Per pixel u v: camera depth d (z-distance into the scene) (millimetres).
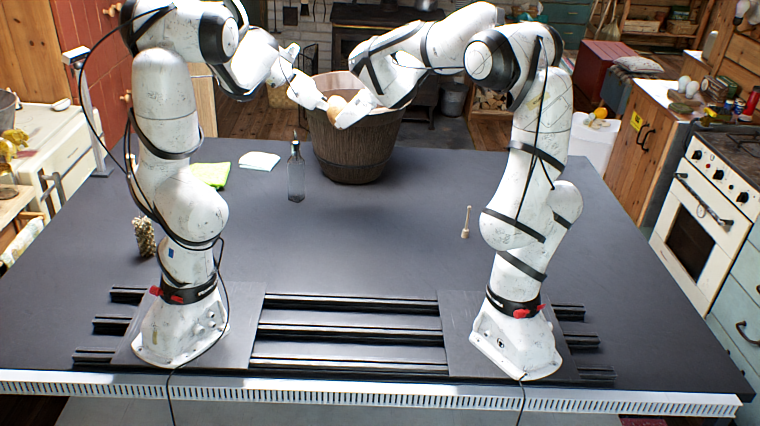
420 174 2108
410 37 1242
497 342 1302
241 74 1405
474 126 4547
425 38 1217
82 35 2339
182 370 1266
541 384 1293
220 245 1665
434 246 1725
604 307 1533
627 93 4582
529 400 1269
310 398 1264
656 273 1676
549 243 1208
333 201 1910
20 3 2123
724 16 3193
